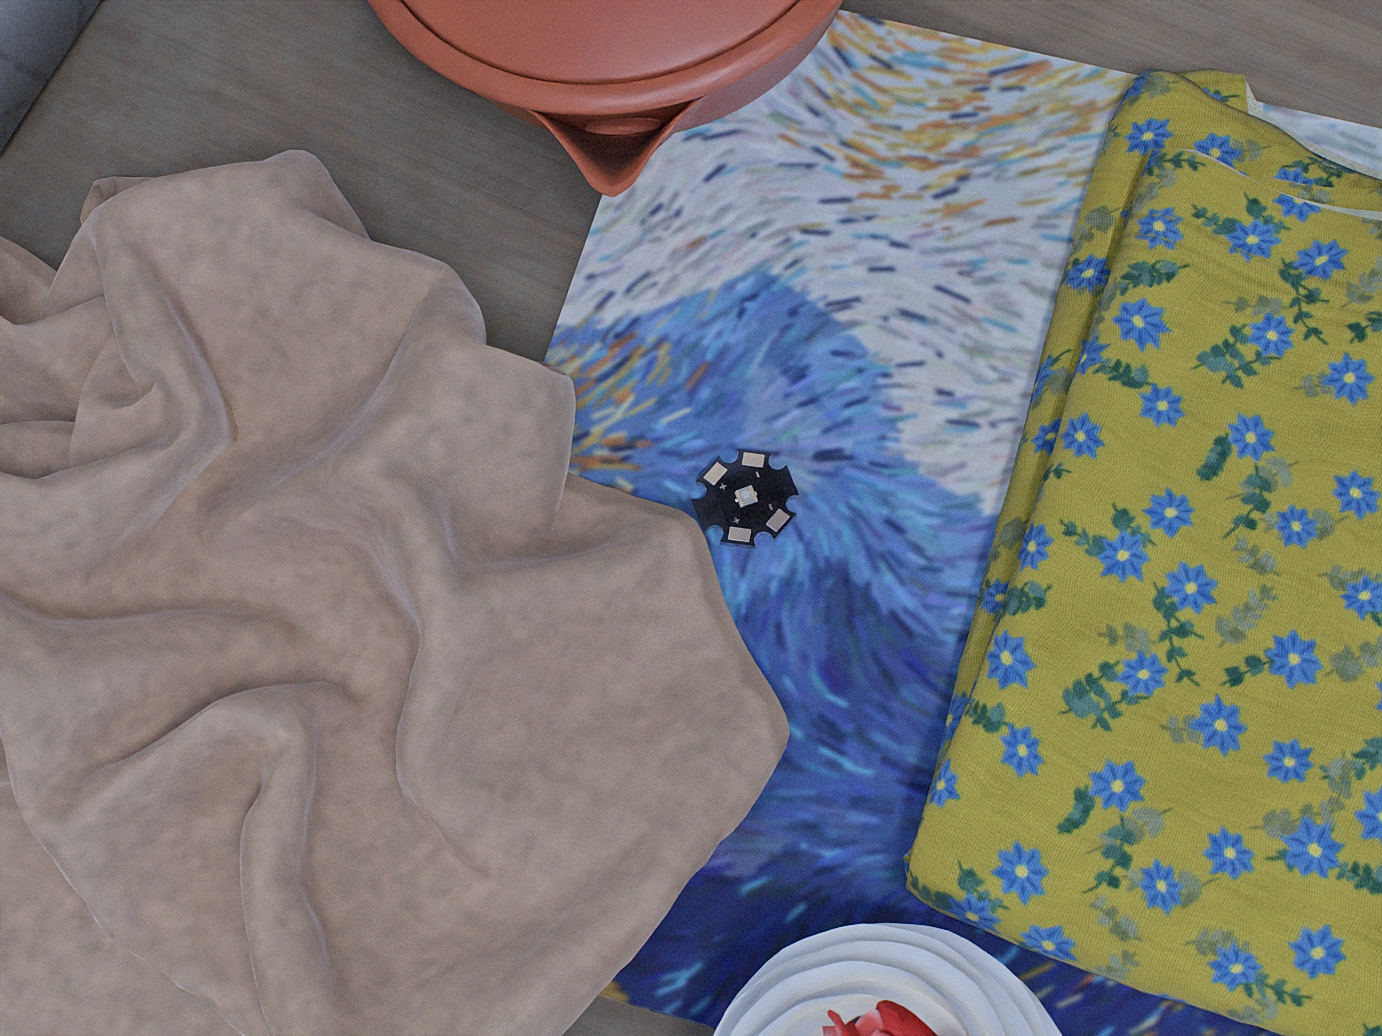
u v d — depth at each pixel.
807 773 0.556
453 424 0.552
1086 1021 0.534
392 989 0.537
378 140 0.620
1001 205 0.598
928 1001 0.493
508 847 0.546
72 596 0.569
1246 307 0.559
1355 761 0.523
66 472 0.558
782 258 0.598
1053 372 0.569
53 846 0.540
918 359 0.587
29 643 0.543
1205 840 0.522
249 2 0.636
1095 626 0.536
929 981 0.494
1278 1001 0.516
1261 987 0.516
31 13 0.600
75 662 0.544
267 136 0.623
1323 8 0.612
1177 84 0.593
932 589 0.568
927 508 0.574
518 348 0.599
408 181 0.616
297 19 0.633
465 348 0.553
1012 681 0.532
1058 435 0.552
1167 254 0.563
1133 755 0.529
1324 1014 0.514
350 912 0.548
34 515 0.555
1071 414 0.552
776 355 0.590
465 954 0.540
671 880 0.536
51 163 0.625
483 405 0.554
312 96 0.626
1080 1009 0.535
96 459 0.570
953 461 0.578
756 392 0.587
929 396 0.584
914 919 0.544
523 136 0.617
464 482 0.559
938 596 0.567
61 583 0.567
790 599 0.570
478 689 0.548
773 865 0.550
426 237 0.610
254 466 0.586
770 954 0.544
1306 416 0.548
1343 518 0.538
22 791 0.541
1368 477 0.540
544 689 0.557
